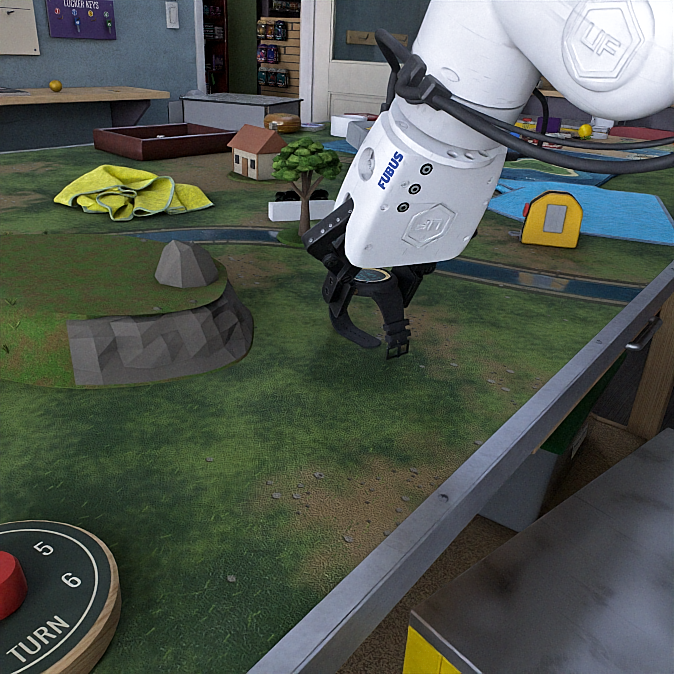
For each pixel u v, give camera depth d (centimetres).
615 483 61.7
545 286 68.9
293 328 55.9
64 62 275.8
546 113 41.1
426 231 43.7
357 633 29.0
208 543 31.7
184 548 31.4
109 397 44.0
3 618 25.2
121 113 294.4
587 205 105.7
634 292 68.4
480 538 128.2
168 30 311.1
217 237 80.3
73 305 47.4
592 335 57.4
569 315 61.6
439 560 122.2
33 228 80.3
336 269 46.7
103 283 51.8
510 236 86.9
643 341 75.7
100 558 28.4
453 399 45.8
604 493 60.3
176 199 92.2
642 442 162.8
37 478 35.8
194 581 29.5
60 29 268.4
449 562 121.9
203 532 32.4
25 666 23.4
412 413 43.8
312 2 389.7
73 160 123.4
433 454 39.5
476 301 63.9
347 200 43.2
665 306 151.8
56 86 252.9
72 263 55.9
